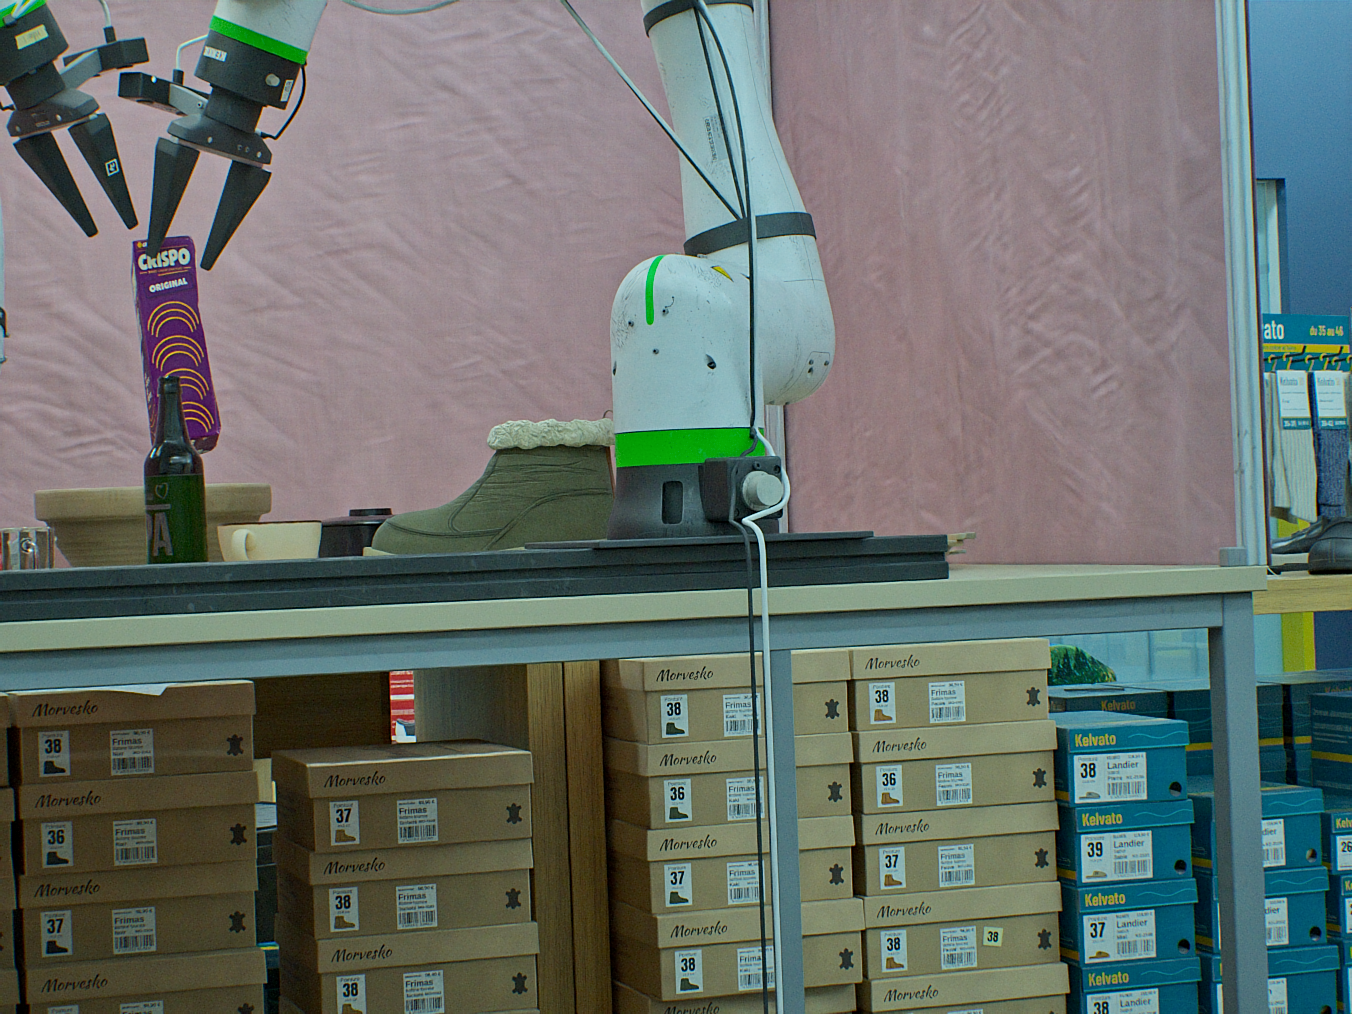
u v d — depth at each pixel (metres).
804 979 4.008
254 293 3.559
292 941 3.995
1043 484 2.990
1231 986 2.533
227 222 2.909
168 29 3.533
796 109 3.677
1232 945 2.529
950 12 3.183
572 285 3.695
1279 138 10.792
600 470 2.783
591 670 4.104
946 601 2.431
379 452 3.605
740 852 3.997
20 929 3.767
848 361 3.533
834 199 3.563
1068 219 2.918
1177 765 4.180
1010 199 3.039
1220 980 4.175
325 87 3.595
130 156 3.513
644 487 2.431
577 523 2.770
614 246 3.711
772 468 2.400
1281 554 5.197
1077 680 7.913
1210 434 2.632
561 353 3.688
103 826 3.715
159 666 2.232
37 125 2.824
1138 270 2.763
